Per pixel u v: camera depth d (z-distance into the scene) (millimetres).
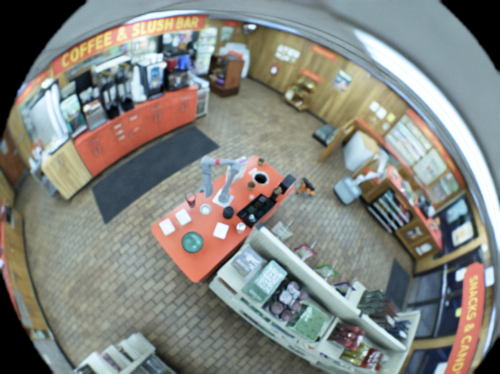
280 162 3294
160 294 1627
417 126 2818
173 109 2481
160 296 1615
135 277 1606
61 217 1385
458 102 108
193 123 3205
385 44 161
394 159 3955
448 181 2768
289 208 2805
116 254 1633
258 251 1188
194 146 2886
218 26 3043
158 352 1213
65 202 1518
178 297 1688
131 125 1983
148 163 2433
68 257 1223
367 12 84
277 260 1074
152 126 2377
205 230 1361
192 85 2515
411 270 2998
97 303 1184
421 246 2833
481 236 1241
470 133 128
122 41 814
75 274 1185
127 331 1196
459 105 113
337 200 3253
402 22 52
